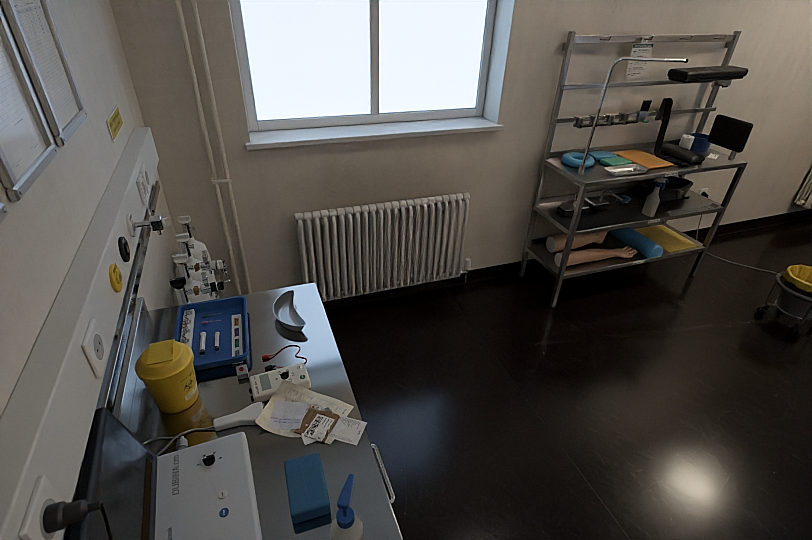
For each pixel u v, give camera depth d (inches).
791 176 154.98
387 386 95.43
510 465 80.83
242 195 93.59
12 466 23.11
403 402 91.99
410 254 110.19
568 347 107.34
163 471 38.07
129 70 75.83
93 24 59.04
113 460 32.47
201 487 37.00
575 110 110.55
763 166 146.91
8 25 34.99
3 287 28.19
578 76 105.82
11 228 30.32
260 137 91.21
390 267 114.01
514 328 112.56
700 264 141.23
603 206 117.71
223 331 55.43
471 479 78.34
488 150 108.12
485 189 113.88
